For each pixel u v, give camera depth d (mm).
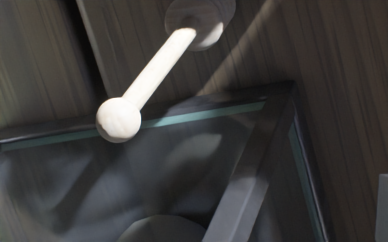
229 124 357
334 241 376
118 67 374
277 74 359
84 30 384
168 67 294
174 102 369
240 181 287
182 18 330
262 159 298
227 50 360
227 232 259
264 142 309
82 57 379
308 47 351
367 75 350
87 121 376
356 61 349
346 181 370
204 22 329
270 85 357
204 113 354
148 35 365
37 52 380
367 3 339
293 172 339
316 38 349
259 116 331
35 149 383
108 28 368
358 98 355
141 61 371
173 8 330
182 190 374
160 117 363
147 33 365
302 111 358
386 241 136
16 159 387
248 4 350
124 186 380
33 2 371
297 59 354
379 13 339
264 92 352
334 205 376
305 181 354
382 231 138
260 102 350
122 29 367
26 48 381
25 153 385
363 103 355
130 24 365
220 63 363
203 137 333
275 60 357
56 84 384
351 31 345
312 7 344
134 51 369
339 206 375
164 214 380
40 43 378
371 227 376
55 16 372
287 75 358
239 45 358
